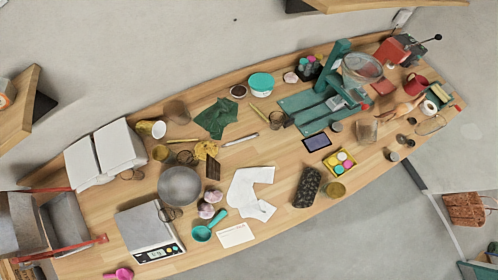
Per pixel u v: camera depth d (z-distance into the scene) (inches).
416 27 31.10
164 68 20.60
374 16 26.93
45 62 11.08
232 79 28.14
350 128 27.21
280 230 22.09
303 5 16.55
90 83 16.40
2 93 7.36
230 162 25.37
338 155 25.03
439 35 17.02
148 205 21.35
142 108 25.16
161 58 18.95
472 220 41.68
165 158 22.19
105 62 15.34
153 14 13.46
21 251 10.50
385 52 24.59
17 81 9.52
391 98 29.43
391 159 23.80
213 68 24.93
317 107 28.15
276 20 20.93
